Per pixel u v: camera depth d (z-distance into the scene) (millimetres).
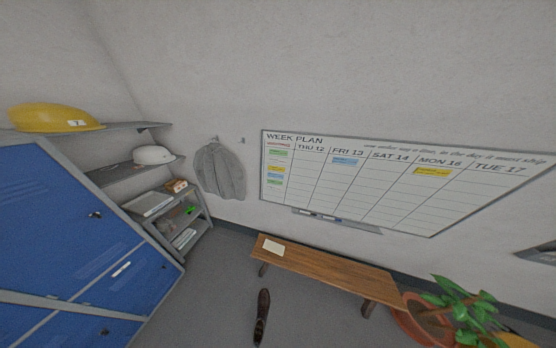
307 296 1030
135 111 885
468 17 343
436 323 788
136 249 686
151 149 861
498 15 329
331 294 1046
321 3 402
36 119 464
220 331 853
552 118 394
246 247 1376
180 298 993
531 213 549
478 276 829
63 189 424
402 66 425
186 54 601
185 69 642
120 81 785
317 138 628
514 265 710
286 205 973
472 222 645
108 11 597
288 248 1075
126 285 677
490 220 615
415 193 637
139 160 843
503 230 623
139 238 689
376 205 743
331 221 854
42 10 529
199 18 512
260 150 782
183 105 764
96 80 698
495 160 479
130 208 883
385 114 508
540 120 403
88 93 682
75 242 474
